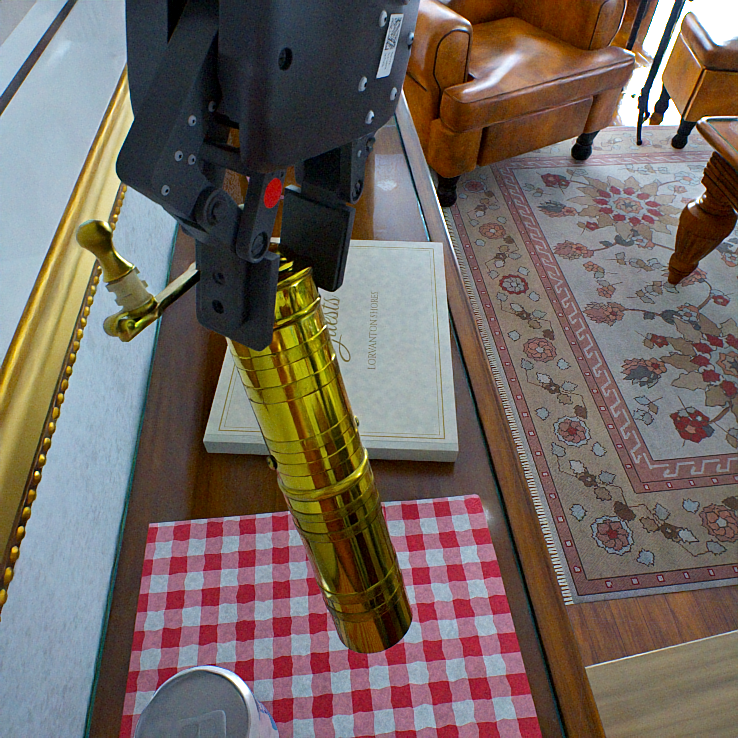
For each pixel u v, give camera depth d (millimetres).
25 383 305
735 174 1451
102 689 425
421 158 902
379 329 631
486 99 1762
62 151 387
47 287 340
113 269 176
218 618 450
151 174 136
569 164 2298
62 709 377
